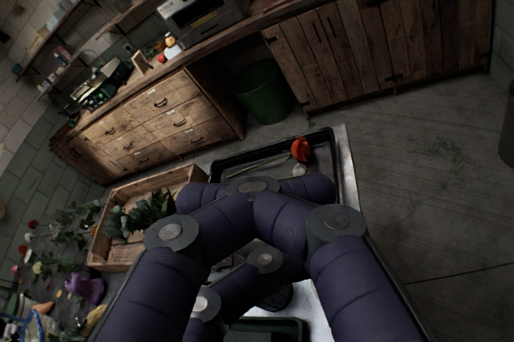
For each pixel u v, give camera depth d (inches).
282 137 81.66
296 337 16.74
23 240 83.96
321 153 24.71
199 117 81.77
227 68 90.96
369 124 67.86
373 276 2.51
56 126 106.73
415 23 49.69
